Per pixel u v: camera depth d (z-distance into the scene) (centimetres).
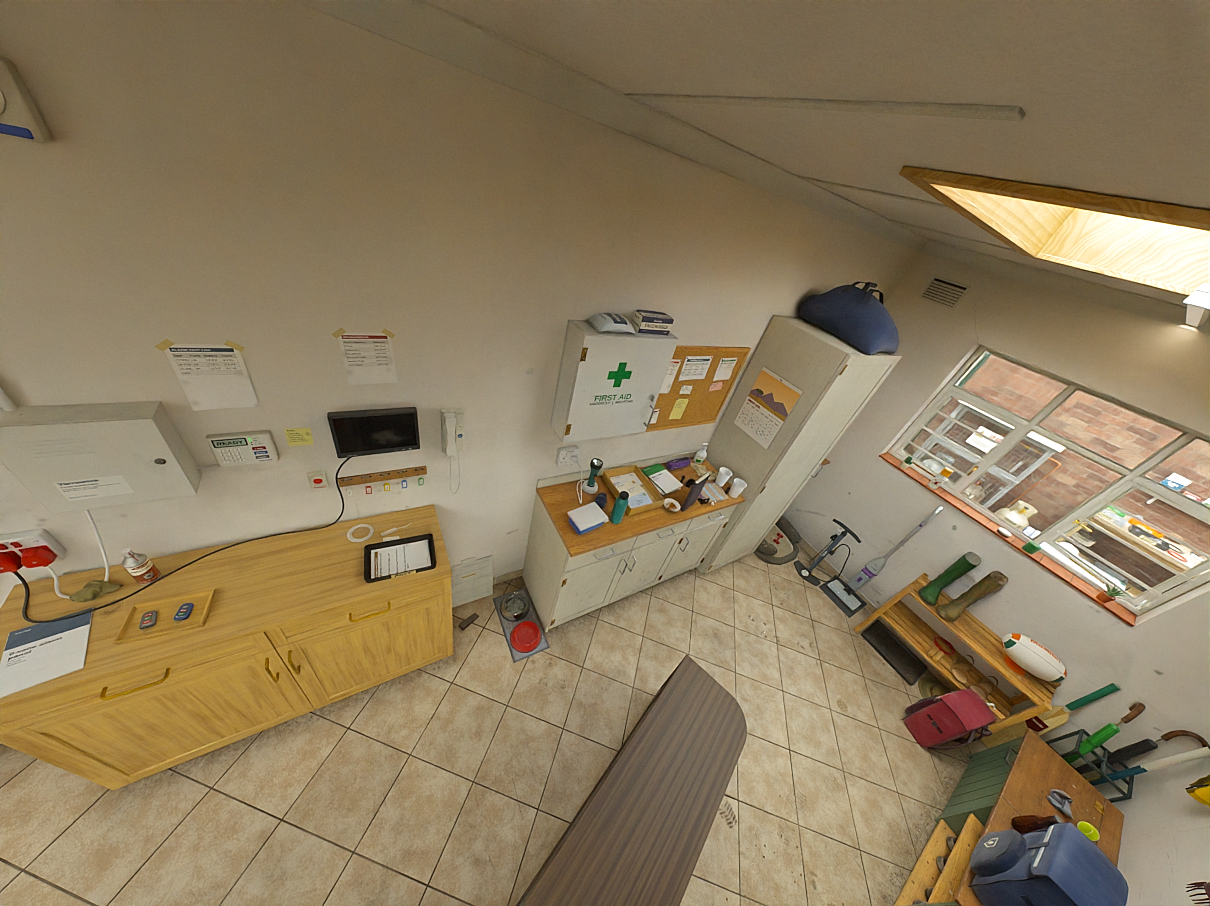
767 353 223.1
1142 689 199.4
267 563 137.2
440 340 133.0
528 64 97.4
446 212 110.7
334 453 139.4
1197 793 160.9
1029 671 217.7
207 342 102.2
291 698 154.6
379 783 162.2
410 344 128.8
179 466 108.8
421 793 163.0
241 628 119.5
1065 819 177.9
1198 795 160.6
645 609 262.1
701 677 184.3
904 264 255.4
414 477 164.1
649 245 150.6
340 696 171.7
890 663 275.3
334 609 132.1
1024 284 215.5
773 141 108.3
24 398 91.6
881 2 35.9
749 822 183.6
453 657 208.1
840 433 247.6
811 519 345.8
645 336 161.0
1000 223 120.5
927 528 271.2
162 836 137.1
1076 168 59.4
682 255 161.4
